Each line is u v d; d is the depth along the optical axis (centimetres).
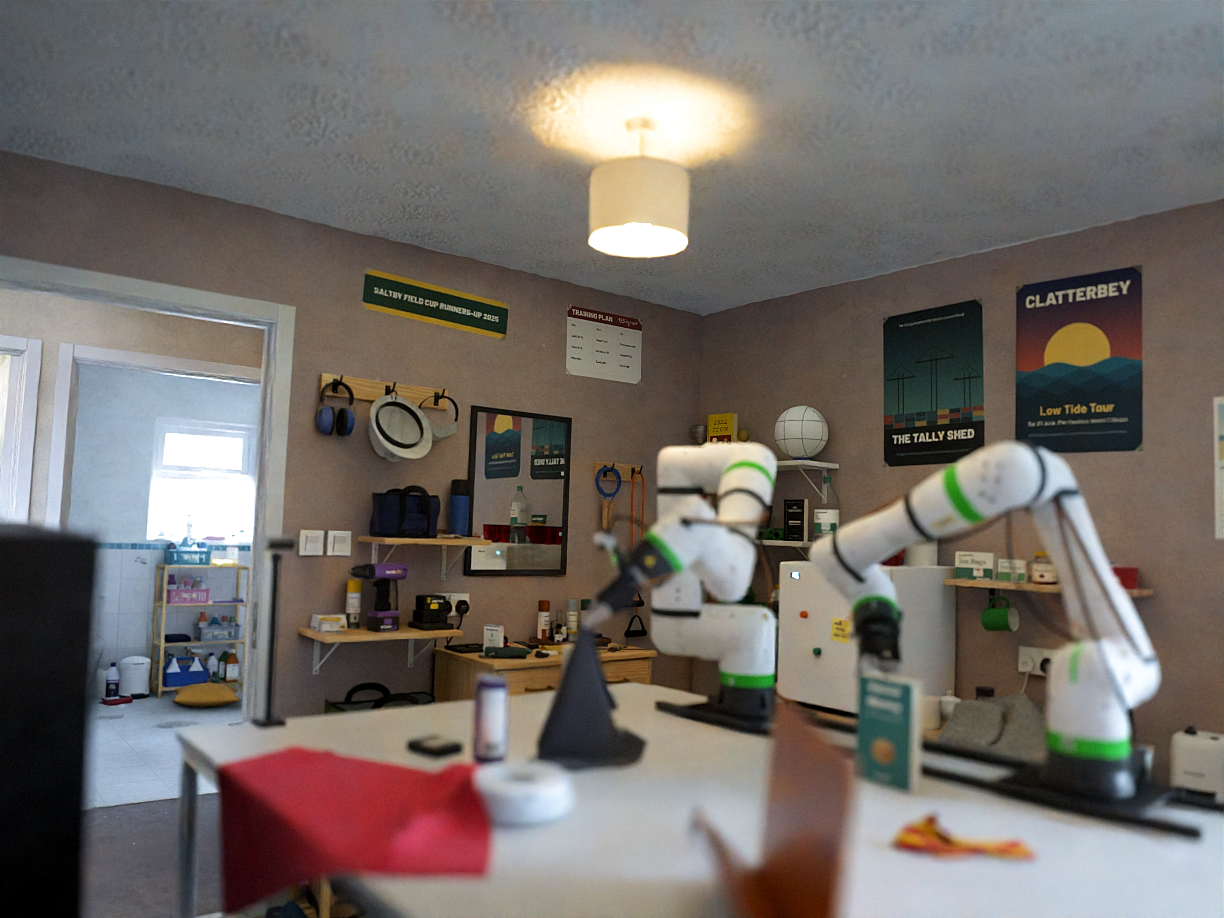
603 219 218.1
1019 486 165.9
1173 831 135.1
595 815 141.4
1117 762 149.7
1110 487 279.1
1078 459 287.7
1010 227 294.6
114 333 393.1
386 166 262.0
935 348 331.6
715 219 299.1
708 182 267.3
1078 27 176.1
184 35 190.3
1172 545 263.6
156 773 442.1
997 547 307.4
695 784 160.8
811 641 307.1
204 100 221.5
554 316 375.9
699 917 104.3
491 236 324.3
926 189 265.6
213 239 289.0
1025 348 304.2
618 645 357.7
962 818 144.0
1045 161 241.3
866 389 354.7
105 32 189.2
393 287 329.4
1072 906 108.6
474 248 339.3
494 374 356.1
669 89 210.9
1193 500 259.9
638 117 224.9
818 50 190.6
